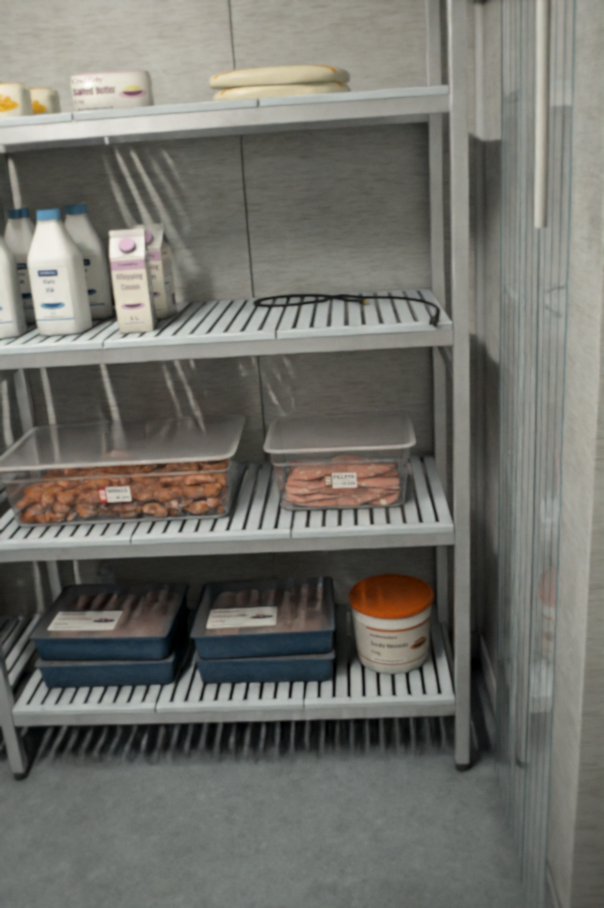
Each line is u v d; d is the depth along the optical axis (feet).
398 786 6.355
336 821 6.055
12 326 5.806
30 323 6.404
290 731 7.058
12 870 5.785
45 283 5.676
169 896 5.504
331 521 6.015
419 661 6.652
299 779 6.497
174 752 6.891
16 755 6.592
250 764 6.697
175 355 5.523
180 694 6.539
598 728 4.263
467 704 6.267
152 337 5.521
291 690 7.608
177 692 6.566
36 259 5.638
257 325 5.684
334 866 5.662
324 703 6.325
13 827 6.179
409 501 6.269
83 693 6.626
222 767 6.683
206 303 6.735
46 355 5.559
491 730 6.900
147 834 6.043
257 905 5.395
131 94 5.307
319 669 6.527
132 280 5.613
